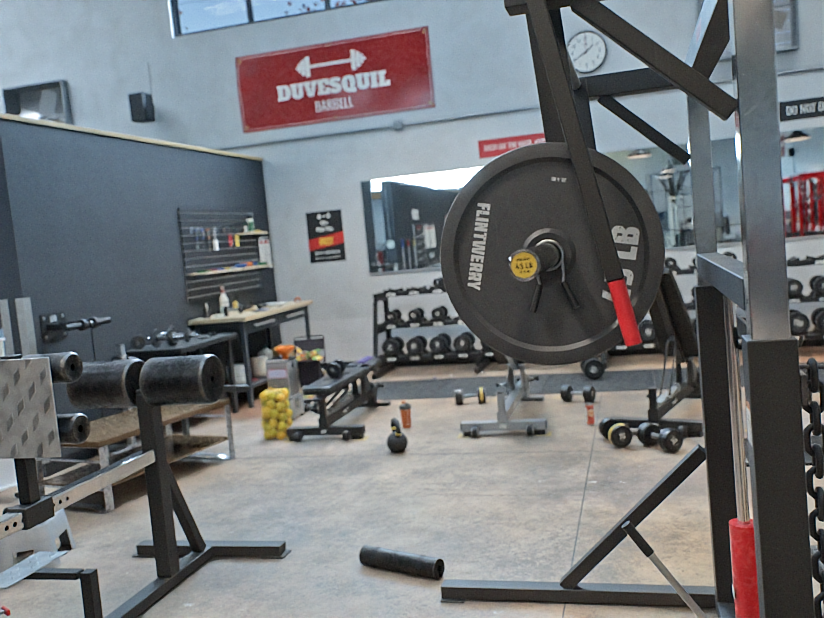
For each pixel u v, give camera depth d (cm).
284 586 359.7
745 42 151.8
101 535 452.7
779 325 155.3
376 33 924.1
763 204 153.8
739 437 224.2
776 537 158.5
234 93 976.7
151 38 997.4
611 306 161.1
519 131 893.8
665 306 579.8
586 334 163.0
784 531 158.0
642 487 447.3
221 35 973.3
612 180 158.2
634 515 304.3
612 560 354.8
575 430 584.5
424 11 907.4
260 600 347.6
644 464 488.8
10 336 589.3
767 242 154.4
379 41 923.5
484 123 902.9
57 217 624.0
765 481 158.0
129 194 714.8
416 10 909.6
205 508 483.1
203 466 581.6
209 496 506.7
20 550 407.1
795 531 157.5
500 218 165.1
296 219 972.8
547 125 177.1
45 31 1034.4
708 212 280.3
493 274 166.6
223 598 353.4
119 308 689.8
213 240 837.7
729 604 290.0
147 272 732.6
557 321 164.2
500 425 588.7
